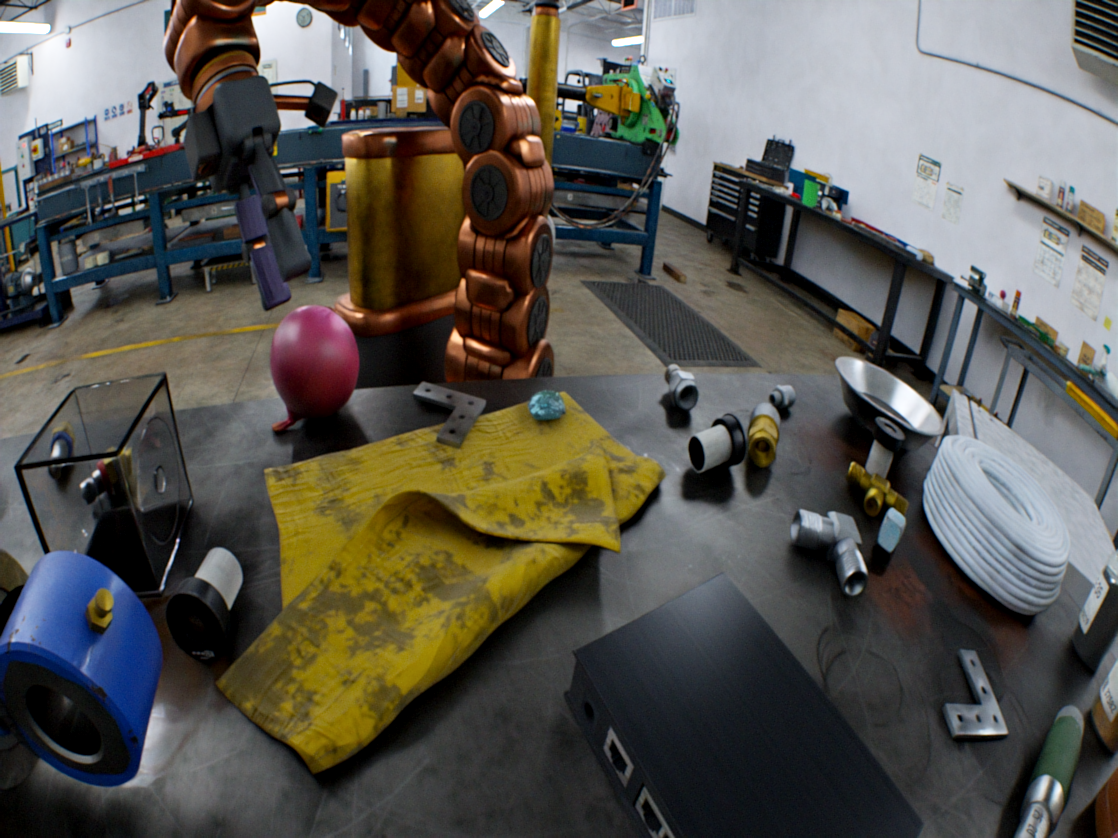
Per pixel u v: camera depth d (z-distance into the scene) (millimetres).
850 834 135
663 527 313
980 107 2487
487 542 289
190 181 3190
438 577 265
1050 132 1807
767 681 191
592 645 205
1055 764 124
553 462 358
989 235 2718
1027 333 2089
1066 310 2010
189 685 200
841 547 277
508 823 175
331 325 347
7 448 317
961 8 2337
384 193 671
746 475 366
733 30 5743
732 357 3210
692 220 7562
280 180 339
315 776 180
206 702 195
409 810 176
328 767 180
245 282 3797
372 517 282
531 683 224
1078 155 1577
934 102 2998
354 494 315
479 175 581
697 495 342
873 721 201
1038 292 2282
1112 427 879
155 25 6312
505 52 576
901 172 3617
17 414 2111
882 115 3689
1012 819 136
